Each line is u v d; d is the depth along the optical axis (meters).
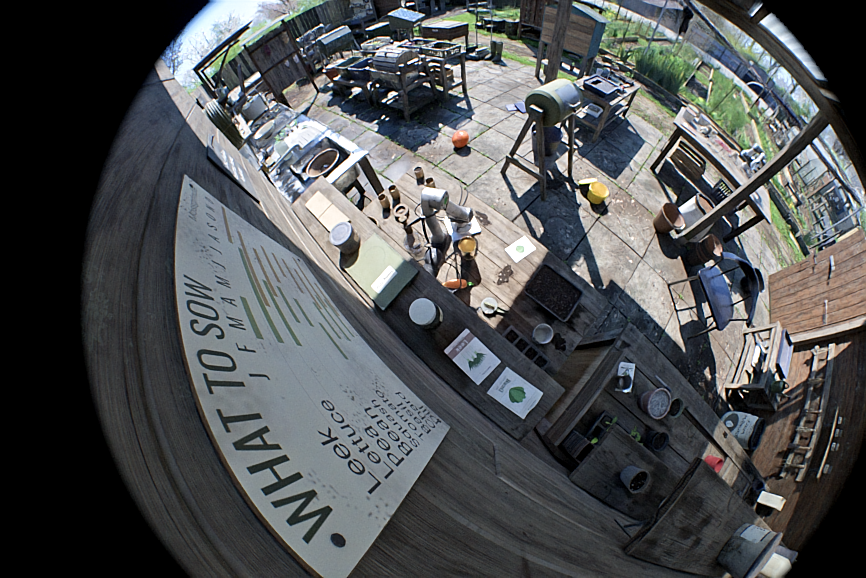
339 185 1.336
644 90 2.914
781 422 0.931
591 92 1.814
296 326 0.200
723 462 0.746
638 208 2.151
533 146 1.832
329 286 0.459
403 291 0.667
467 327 0.643
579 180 2.214
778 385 1.042
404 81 1.923
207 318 0.086
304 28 2.637
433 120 2.458
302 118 1.428
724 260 2.029
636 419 0.862
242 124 0.839
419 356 0.646
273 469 0.065
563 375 1.402
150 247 0.050
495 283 1.112
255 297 0.161
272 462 0.068
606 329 1.856
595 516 0.333
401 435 0.200
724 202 1.290
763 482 0.604
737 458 0.744
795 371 1.035
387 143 2.368
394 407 0.244
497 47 2.686
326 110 2.698
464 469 0.238
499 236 1.168
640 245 2.043
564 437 0.757
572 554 0.161
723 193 1.811
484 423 0.523
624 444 0.524
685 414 0.852
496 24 3.290
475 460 0.291
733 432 1.309
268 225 0.353
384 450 0.158
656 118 2.661
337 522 0.068
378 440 0.164
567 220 2.091
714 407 1.635
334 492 0.085
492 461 0.326
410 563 0.075
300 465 0.082
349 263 0.676
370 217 1.155
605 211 2.125
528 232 2.057
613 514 0.416
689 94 2.899
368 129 2.444
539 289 1.061
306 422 0.114
